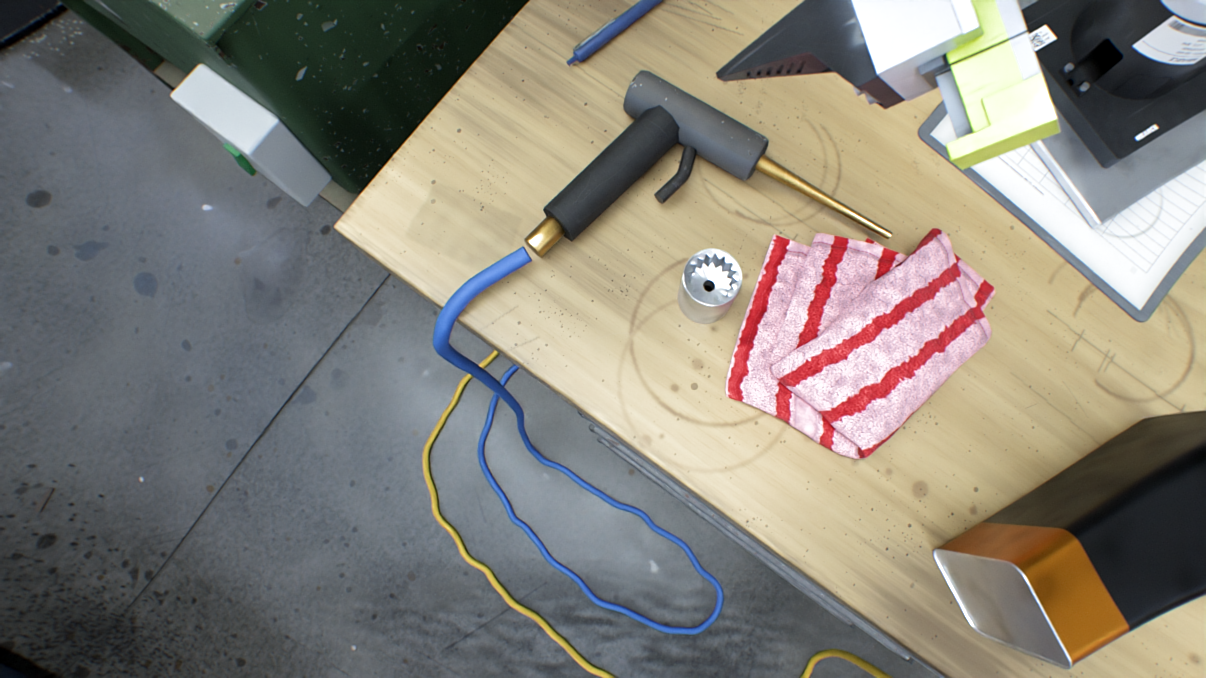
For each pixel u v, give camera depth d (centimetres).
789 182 46.4
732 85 50.0
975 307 45.2
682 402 45.3
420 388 131.0
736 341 46.2
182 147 140.7
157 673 120.1
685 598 123.9
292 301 134.1
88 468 127.2
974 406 45.5
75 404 129.6
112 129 141.3
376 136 67.4
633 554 125.3
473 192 48.1
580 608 123.4
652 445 44.7
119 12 64.8
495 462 128.4
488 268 45.1
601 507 126.9
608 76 50.0
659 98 46.1
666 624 123.0
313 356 132.0
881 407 41.6
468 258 47.1
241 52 47.4
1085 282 47.3
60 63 143.8
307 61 53.2
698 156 48.8
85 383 130.4
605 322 46.4
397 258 47.1
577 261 47.2
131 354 131.7
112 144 140.6
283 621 122.2
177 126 141.6
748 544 66.7
